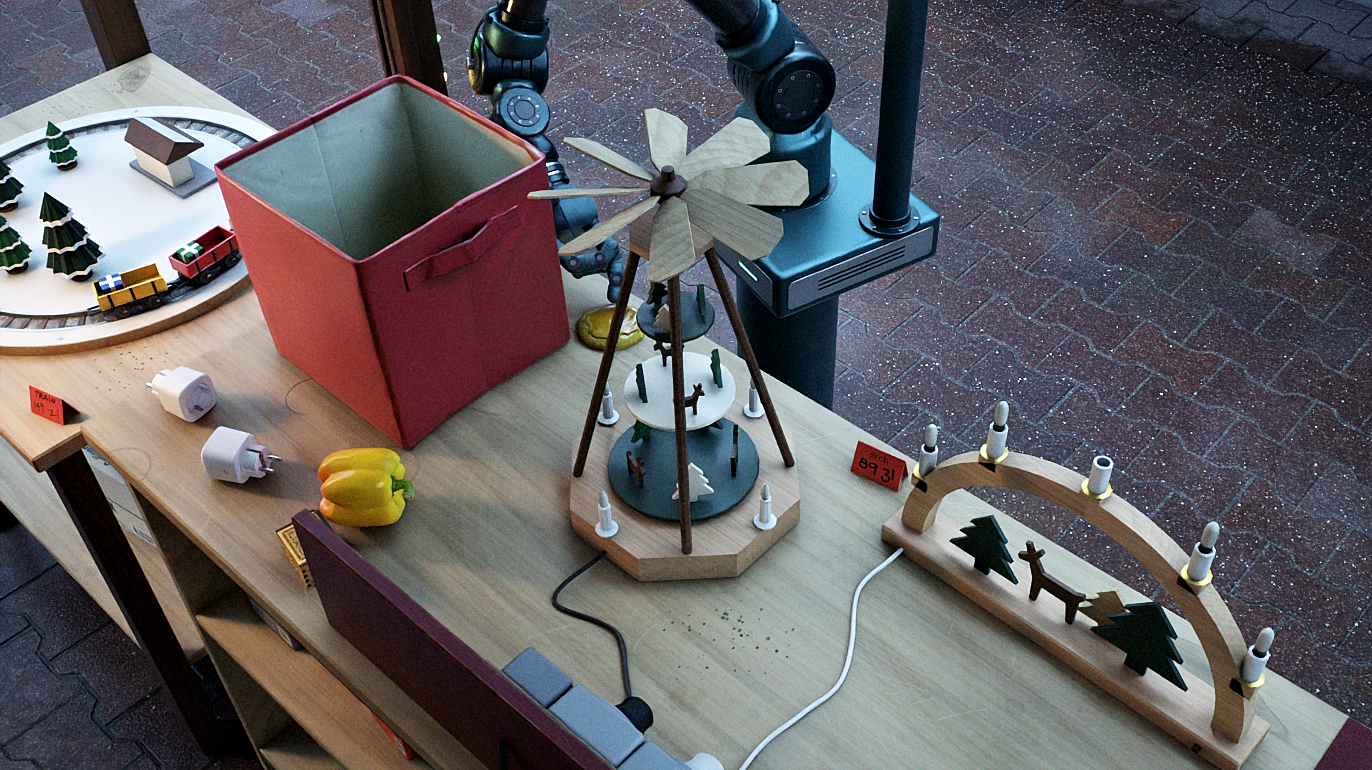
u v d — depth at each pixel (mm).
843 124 3621
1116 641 1295
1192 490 2637
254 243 1543
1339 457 2690
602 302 1761
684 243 1151
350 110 1617
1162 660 1260
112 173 2158
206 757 2264
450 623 1391
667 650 1360
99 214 2076
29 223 2065
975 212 3316
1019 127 3586
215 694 2354
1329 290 3065
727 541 1407
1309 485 2637
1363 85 3691
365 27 4080
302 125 1574
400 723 1306
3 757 2275
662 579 1419
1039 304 3057
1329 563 2498
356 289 1406
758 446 1505
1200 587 1169
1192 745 1256
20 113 2331
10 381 1829
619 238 3278
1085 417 2791
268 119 3716
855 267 1940
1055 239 3228
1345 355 2907
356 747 1722
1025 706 1301
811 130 1930
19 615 2493
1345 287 3071
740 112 1988
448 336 1532
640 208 1194
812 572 1427
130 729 2308
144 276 1910
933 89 3735
